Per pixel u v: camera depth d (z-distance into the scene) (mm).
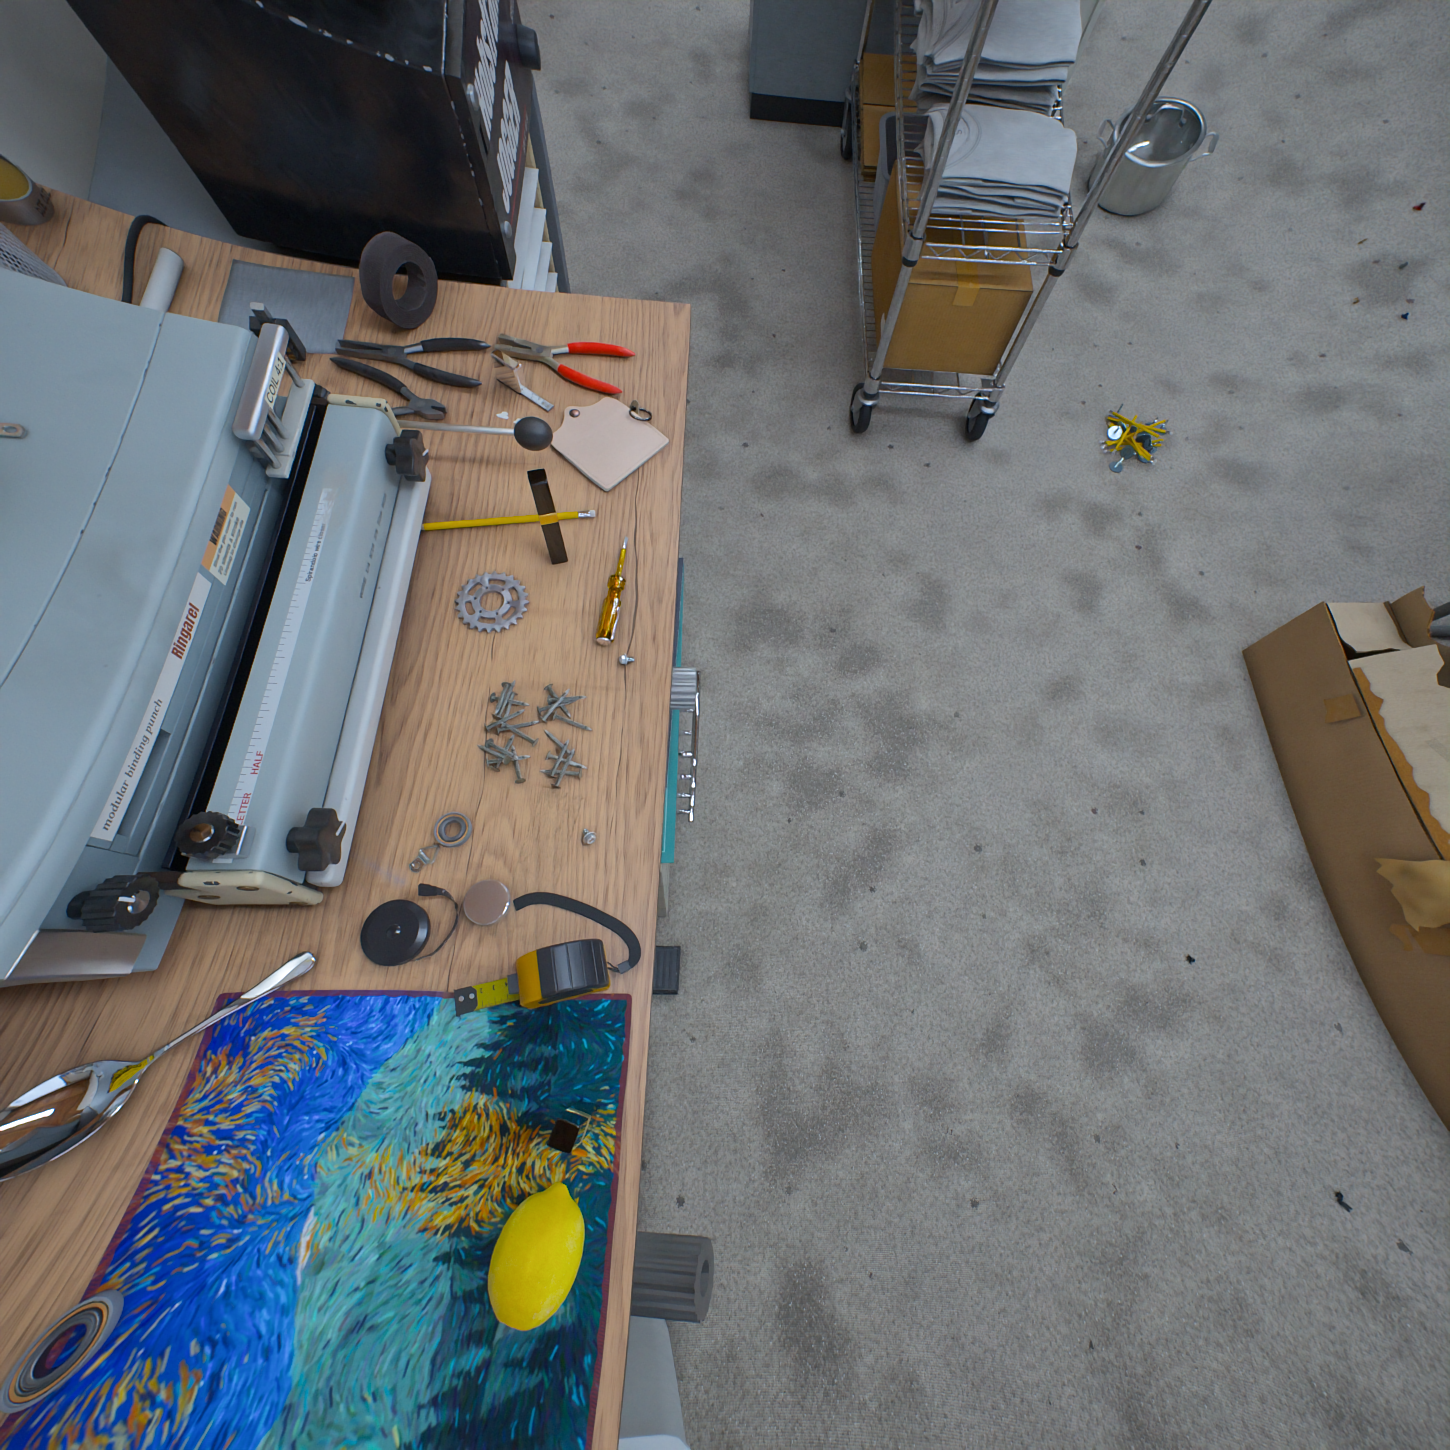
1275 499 2108
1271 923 1650
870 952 1559
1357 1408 1386
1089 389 2220
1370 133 2625
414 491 758
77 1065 603
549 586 788
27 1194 580
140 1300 560
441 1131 595
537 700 738
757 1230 1363
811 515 1973
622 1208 585
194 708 592
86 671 525
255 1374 549
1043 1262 1385
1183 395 2236
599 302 948
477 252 953
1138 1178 1446
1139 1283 1392
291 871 587
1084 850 1679
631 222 2339
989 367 1915
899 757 1730
